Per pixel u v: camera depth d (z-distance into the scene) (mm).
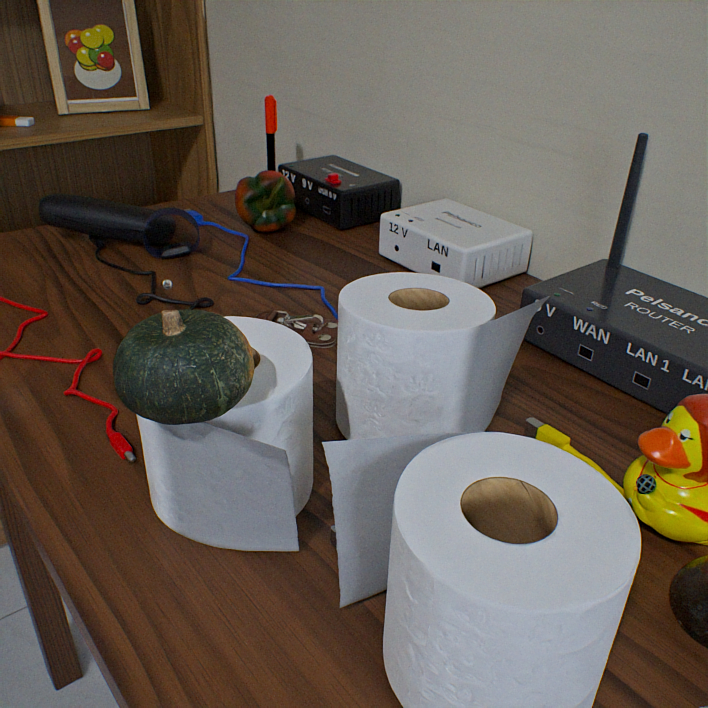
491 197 829
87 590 404
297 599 403
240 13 1133
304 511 465
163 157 1487
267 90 1137
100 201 835
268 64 1113
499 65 765
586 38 676
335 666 367
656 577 425
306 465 455
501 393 564
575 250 757
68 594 404
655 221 675
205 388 349
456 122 838
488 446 359
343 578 381
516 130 772
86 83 1263
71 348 636
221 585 410
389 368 472
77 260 805
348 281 778
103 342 647
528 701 301
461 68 808
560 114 723
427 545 299
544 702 302
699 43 596
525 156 773
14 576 1355
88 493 473
